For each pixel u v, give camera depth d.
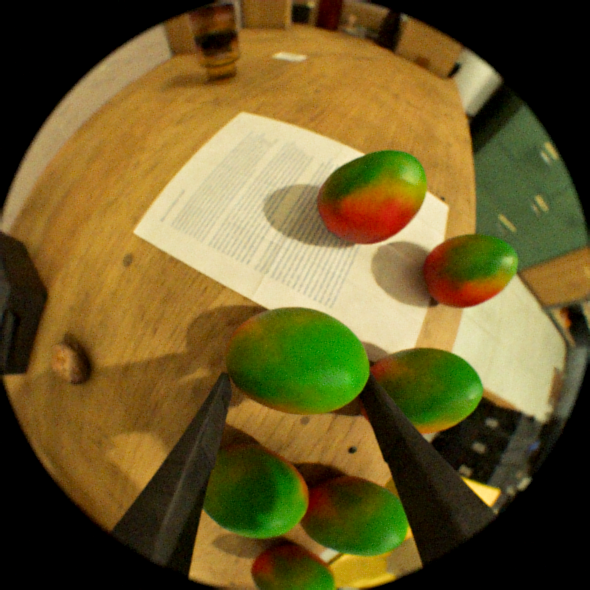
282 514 0.071
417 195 0.115
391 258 0.185
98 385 0.144
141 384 0.150
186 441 0.063
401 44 0.289
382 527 0.072
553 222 0.593
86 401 0.138
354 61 0.282
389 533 0.067
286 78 0.240
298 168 0.197
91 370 0.146
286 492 0.083
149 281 0.167
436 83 0.310
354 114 0.226
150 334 0.159
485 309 1.120
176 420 0.147
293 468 0.108
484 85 0.398
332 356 0.084
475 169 0.783
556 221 0.569
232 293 0.170
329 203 0.137
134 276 0.167
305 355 0.085
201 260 0.173
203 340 0.162
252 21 0.307
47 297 0.152
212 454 0.072
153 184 0.186
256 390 0.093
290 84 0.236
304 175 0.195
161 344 0.158
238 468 0.095
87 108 0.202
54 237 0.166
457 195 0.213
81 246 0.168
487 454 0.566
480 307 1.119
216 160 0.194
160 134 0.202
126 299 0.162
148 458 0.135
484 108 0.621
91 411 0.137
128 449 0.134
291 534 0.128
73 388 0.138
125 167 0.190
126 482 0.124
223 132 0.203
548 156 0.370
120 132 0.204
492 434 0.614
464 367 0.093
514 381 1.037
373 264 0.182
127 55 0.177
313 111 0.221
